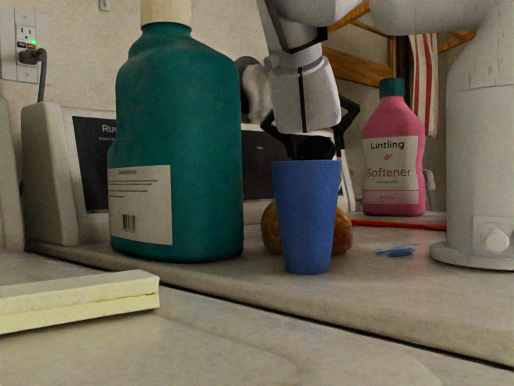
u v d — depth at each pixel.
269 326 0.197
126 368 0.159
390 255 0.480
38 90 0.827
